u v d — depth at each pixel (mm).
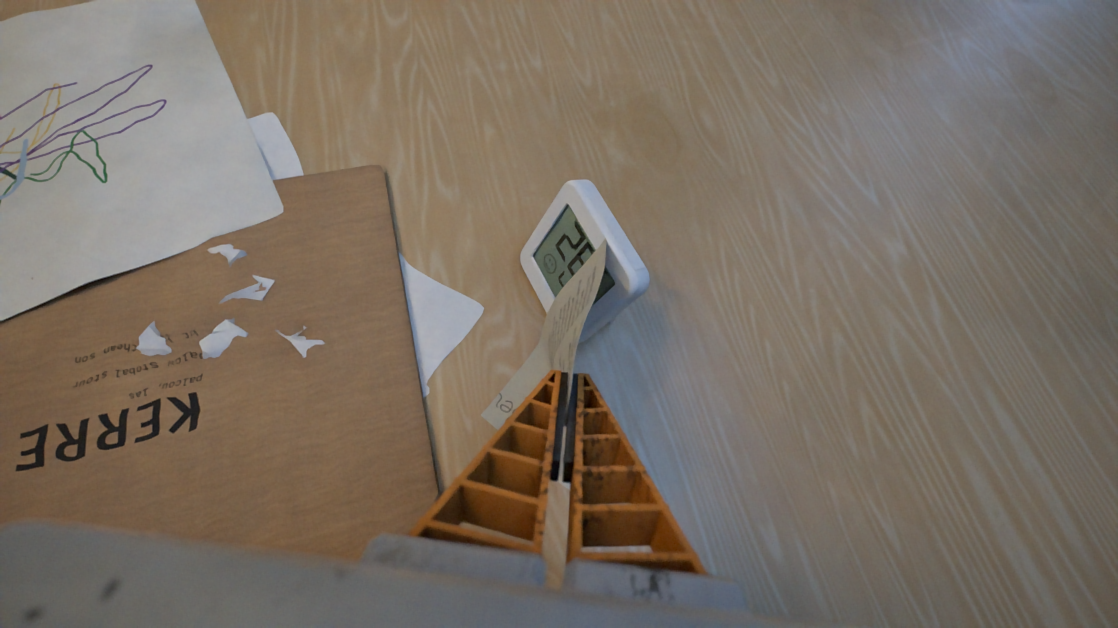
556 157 249
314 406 185
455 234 225
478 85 263
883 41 314
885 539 191
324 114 245
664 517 72
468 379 199
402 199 230
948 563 190
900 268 244
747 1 316
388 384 191
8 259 193
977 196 268
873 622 179
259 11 268
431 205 230
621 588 58
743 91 282
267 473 174
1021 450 212
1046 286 249
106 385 180
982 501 201
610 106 267
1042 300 245
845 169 266
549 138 253
